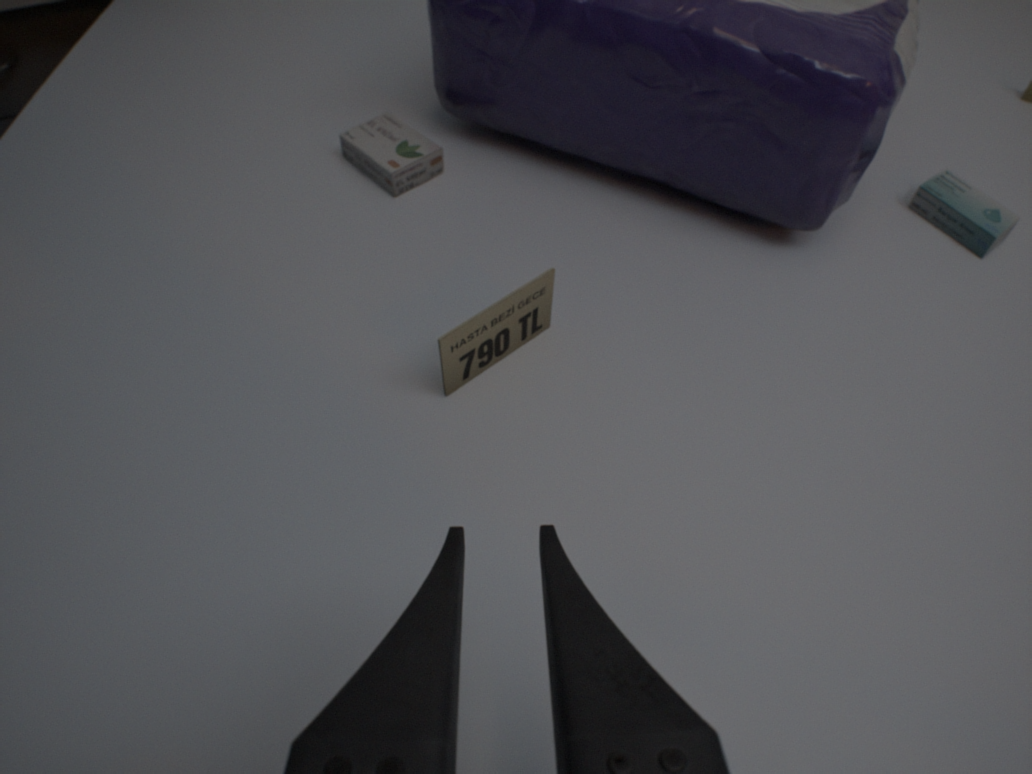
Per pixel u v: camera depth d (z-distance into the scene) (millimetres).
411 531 259
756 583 249
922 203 388
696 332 327
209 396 295
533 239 365
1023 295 354
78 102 457
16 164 408
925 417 299
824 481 277
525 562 253
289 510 263
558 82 352
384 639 131
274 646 229
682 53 308
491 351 301
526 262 354
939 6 623
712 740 108
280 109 445
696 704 221
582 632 134
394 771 102
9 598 232
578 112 360
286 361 309
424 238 364
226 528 256
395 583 246
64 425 283
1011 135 466
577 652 128
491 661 229
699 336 325
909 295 349
